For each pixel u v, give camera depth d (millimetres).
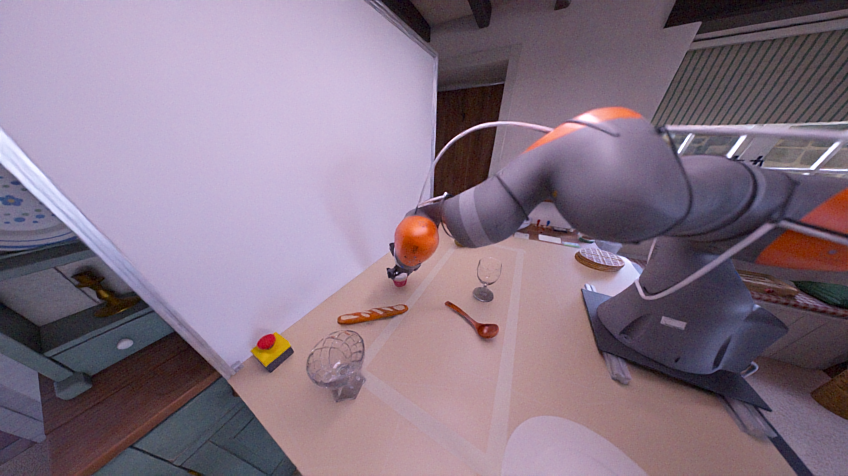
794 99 1113
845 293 1152
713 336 429
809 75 1066
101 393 483
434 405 439
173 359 558
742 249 330
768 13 911
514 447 373
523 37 1274
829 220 271
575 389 463
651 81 1120
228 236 439
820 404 1148
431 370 506
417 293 765
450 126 2128
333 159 626
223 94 379
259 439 723
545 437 385
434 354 544
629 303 532
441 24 1435
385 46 701
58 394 456
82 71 261
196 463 554
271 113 454
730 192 260
